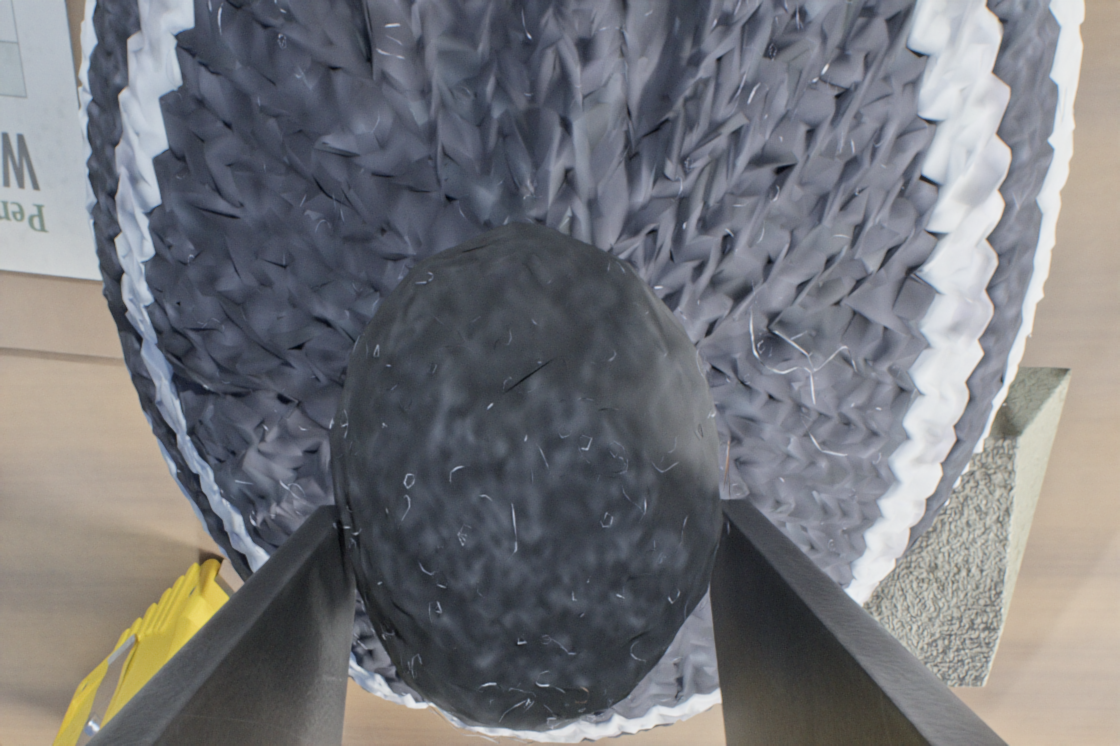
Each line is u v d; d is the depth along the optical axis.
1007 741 0.335
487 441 0.093
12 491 0.327
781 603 0.088
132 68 0.136
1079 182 0.246
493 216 0.123
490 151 0.121
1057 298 0.260
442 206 0.125
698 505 0.099
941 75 0.117
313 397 0.139
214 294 0.134
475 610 0.095
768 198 0.119
